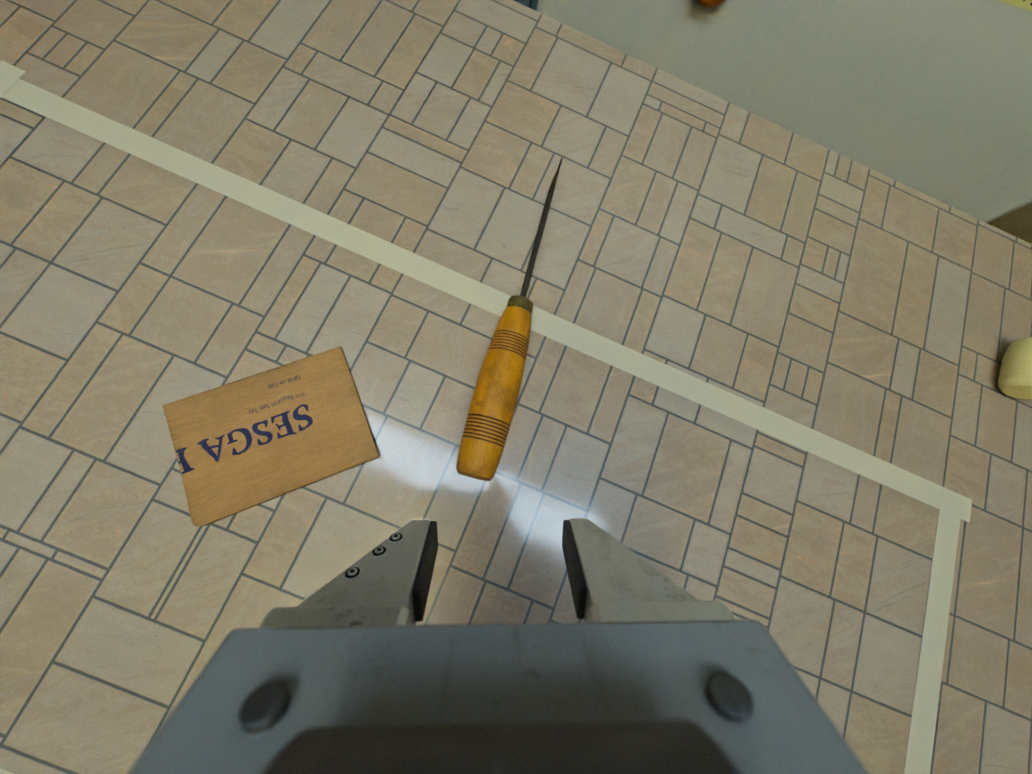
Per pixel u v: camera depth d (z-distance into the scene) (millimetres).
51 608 227
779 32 391
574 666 62
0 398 245
